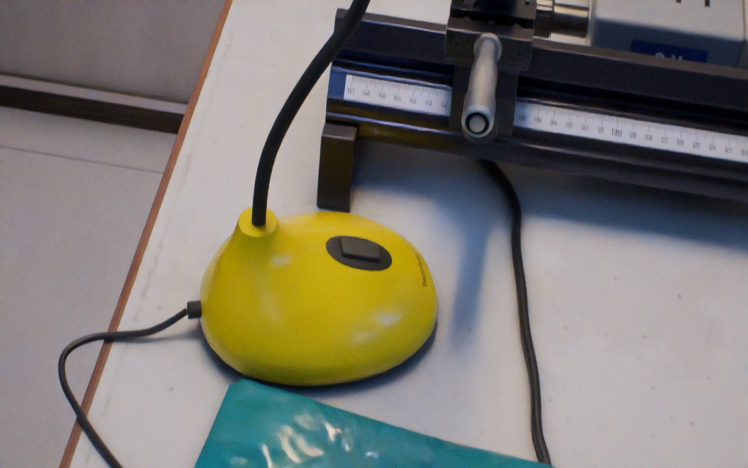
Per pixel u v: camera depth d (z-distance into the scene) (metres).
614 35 0.978
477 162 0.992
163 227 0.934
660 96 0.922
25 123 2.417
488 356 0.875
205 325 0.858
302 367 0.837
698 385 0.868
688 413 0.853
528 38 0.876
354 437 0.818
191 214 0.943
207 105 1.018
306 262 0.848
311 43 1.071
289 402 0.828
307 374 0.839
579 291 0.915
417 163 0.988
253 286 0.837
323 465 0.805
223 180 0.967
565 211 0.964
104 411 0.832
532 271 0.925
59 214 2.277
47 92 2.412
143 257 0.915
